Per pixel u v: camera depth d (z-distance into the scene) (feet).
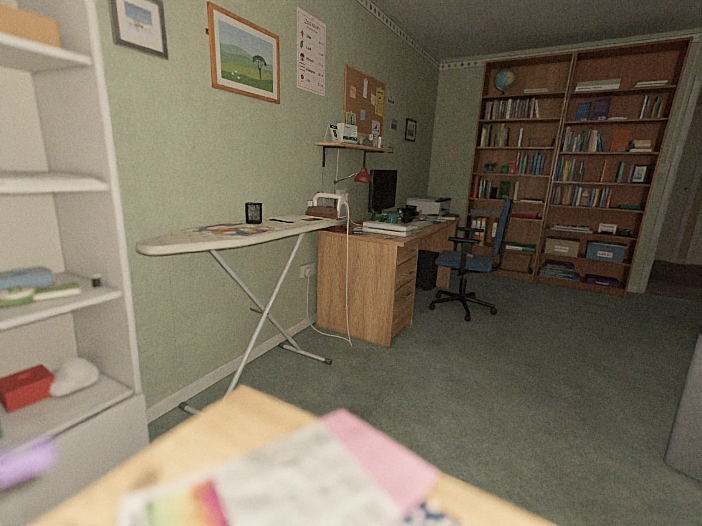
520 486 4.667
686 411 4.865
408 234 8.004
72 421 3.471
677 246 16.867
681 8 9.494
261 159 6.679
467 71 13.811
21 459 1.111
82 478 3.525
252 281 6.971
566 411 6.154
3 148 3.586
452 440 5.369
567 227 12.377
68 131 3.558
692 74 10.939
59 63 3.192
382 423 5.646
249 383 6.514
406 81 11.754
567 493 4.611
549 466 5.003
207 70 5.452
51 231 4.006
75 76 3.316
